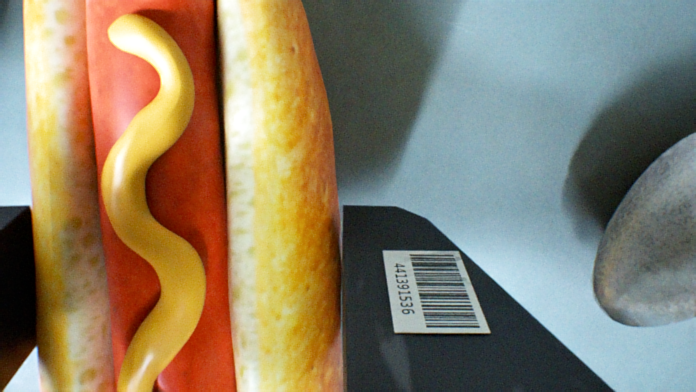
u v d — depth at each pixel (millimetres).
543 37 123
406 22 121
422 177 125
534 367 59
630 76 124
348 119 123
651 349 131
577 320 129
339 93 123
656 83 124
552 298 129
